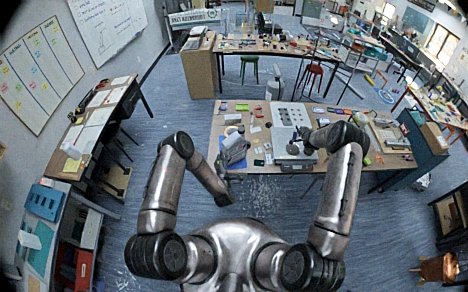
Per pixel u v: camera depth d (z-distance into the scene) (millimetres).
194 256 361
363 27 5541
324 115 1326
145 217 323
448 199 1353
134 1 2003
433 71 2849
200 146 2056
